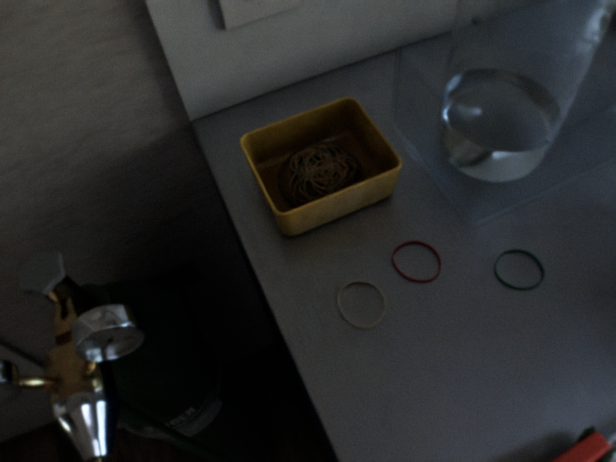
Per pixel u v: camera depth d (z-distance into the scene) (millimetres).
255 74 551
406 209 476
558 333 395
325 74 592
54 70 450
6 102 452
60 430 392
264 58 538
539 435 353
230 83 546
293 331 417
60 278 441
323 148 498
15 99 454
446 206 474
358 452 360
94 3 417
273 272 449
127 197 627
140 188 625
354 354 402
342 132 527
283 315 426
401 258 447
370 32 571
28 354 812
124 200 629
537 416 361
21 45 416
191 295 886
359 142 517
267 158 512
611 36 602
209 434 798
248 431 978
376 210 478
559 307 408
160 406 600
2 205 546
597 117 524
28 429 1231
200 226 740
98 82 482
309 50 555
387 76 582
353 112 506
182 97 533
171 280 810
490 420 363
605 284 415
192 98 540
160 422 597
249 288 956
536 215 460
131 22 447
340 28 548
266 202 484
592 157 493
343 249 457
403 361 395
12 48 414
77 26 427
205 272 845
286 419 1232
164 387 577
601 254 431
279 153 514
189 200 683
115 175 589
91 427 388
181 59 495
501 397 372
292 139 507
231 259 848
